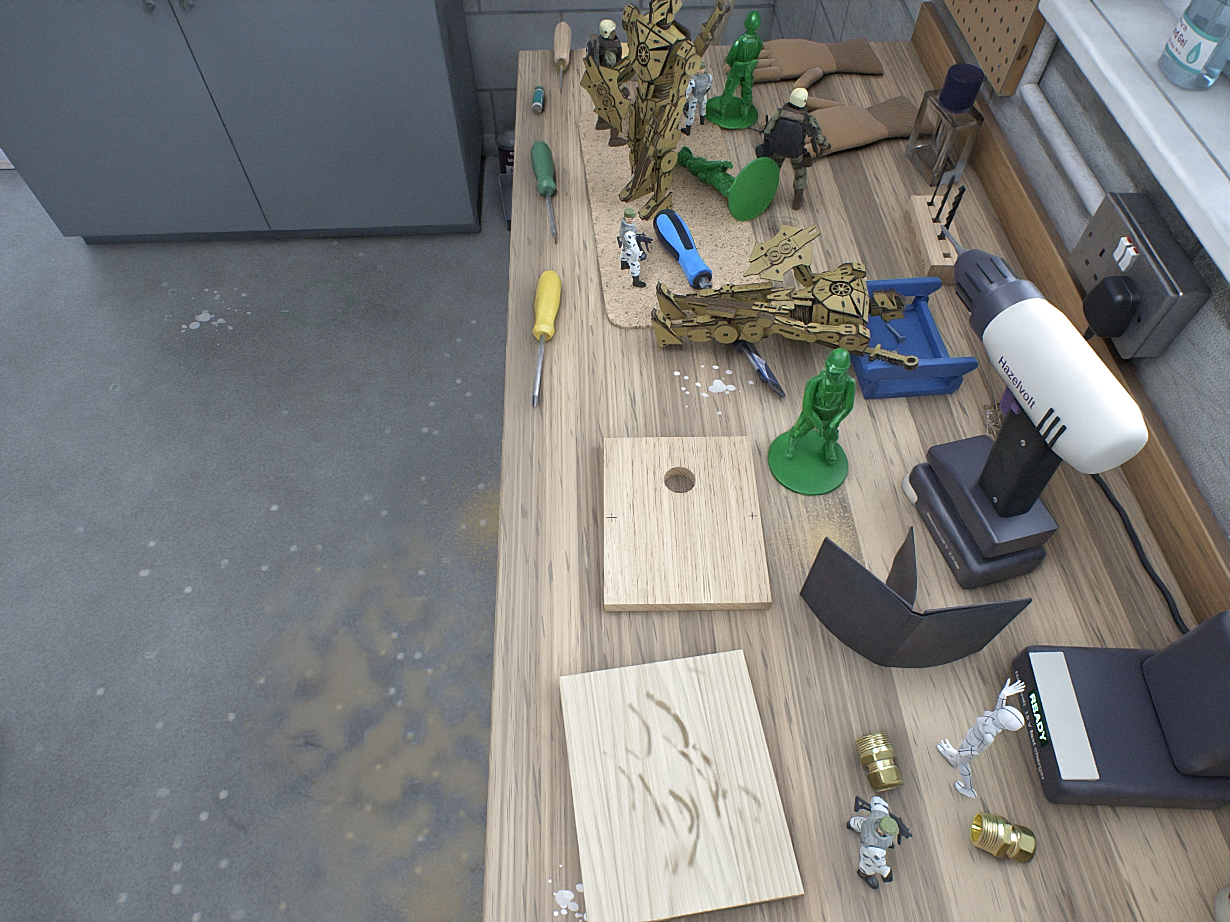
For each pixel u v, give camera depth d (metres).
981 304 0.634
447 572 1.745
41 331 2.154
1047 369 0.582
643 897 0.581
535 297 0.932
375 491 1.864
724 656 0.684
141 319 2.179
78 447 1.936
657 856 0.596
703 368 0.889
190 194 2.154
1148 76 0.770
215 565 1.755
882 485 0.801
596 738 0.645
